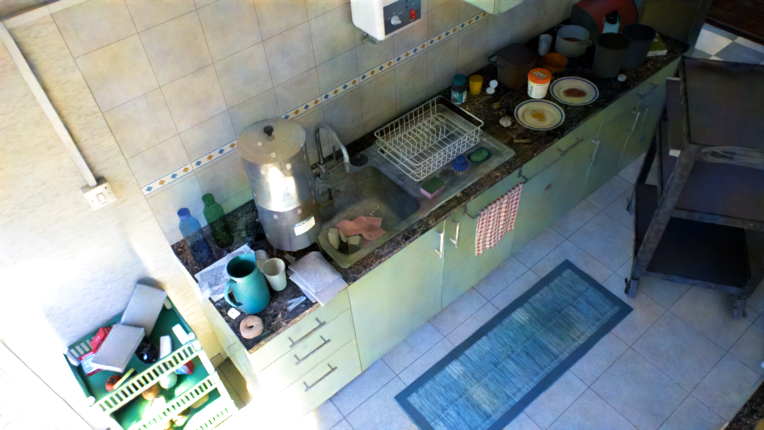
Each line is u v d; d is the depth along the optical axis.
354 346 2.624
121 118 1.912
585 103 2.872
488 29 2.922
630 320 3.066
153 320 2.380
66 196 1.950
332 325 2.393
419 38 2.630
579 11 3.200
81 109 1.820
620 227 3.491
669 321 3.049
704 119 2.513
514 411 2.767
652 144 3.242
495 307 3.164
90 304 2.269
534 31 3.200
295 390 2.495
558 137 2.752
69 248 2.069
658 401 2.767
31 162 1.811
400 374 2.930
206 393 2.782
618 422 2.710
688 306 3.104
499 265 3.350
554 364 2.919
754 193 2.723
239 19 1.991
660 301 3.133
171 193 2.212
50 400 2.393
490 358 2.959
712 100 2.596
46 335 2.214
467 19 2.773
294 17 2.132
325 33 2.266
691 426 2.680
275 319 2.153
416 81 2.783
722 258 3.063
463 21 2.762
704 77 2.712
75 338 2.314
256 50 2.104
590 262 3.330
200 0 1.864
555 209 3.291
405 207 2.630
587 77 3.047
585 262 3.332
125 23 1.751
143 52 1.837
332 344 2.482
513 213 2.792
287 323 2.139
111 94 1.845
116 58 1.792
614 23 3.021
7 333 2.098
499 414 2.762
